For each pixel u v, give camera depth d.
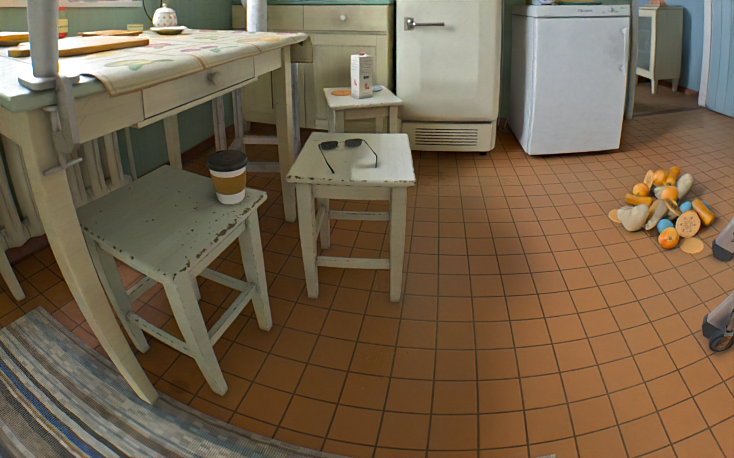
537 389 0.399
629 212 0.928
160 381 0.387
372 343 0.614
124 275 0.716
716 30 1.854
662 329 0.427
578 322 0.574
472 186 1.435
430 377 0.494
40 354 0.285
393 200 0.767
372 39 1.927
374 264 0.777
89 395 0.253
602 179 1.318
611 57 1.550
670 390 0.231
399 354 0.574
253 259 0.630
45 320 0.400
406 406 0.414
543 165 1.565
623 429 0.196
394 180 0.752
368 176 0.772
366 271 0.905
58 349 0.334
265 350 0.565
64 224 0.324
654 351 0.371
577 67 1.587
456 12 1.709
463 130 1.741
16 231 0.561
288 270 0.893
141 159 1.306
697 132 1.555
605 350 0.446
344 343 0.612
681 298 0.498
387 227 1.153
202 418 0.316
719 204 0.832
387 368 0.531
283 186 1.175
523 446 0.250
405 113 1.760
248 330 0.625
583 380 0.381
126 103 0.509
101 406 0.240
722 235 0.579
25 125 0.309
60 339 0.368
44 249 0.679
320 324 0.676
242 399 0.401
